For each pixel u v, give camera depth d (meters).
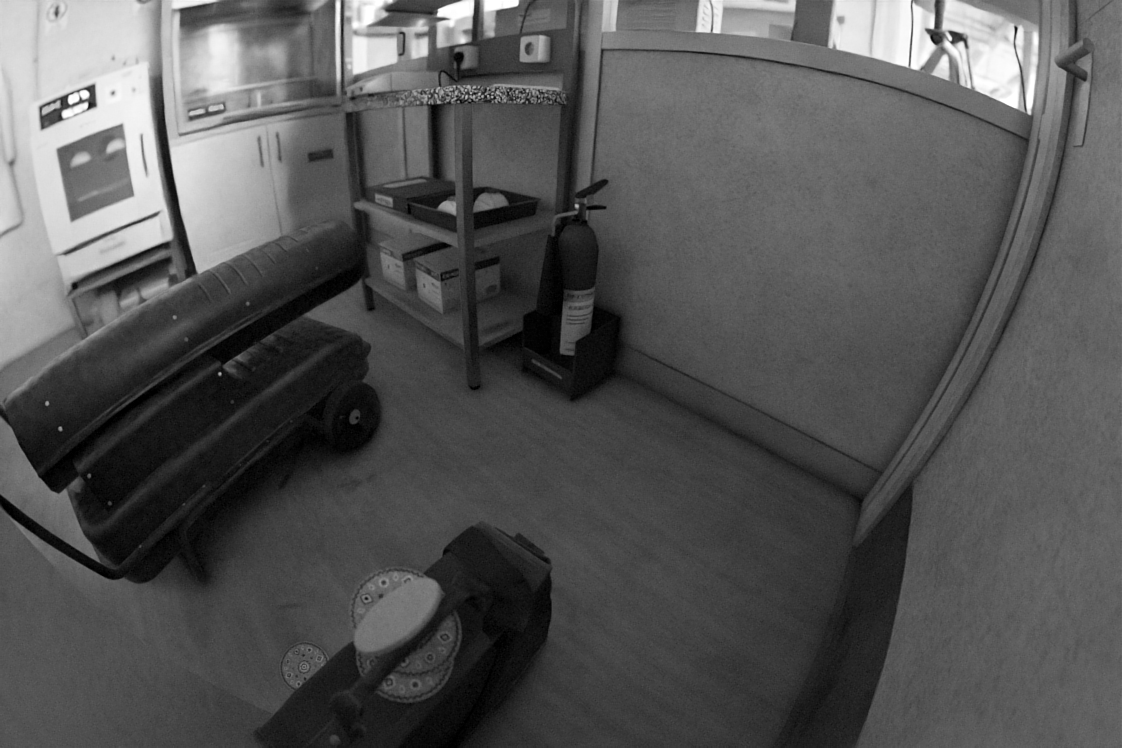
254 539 0.682
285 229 1.756
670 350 1.145
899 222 0.631
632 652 0.597
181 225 1.684
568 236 1.013
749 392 1.021
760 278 0.891
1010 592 0.198
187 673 0.226
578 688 0.540
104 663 0.117
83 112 0.720
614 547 0.783
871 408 0.802
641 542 0.794
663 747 0.451
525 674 0.557
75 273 0.939
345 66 1.600
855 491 0.882
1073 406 0.208
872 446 0.825
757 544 0.784
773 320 0.907
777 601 0.667
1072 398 0.213
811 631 0.602
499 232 1.020
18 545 0.088
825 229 0.746
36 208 0.876
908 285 0.661
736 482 0.935
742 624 0.632
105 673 0.111
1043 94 0.292
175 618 0.477
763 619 0.637
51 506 0.520
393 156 1.729
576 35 0.893
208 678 0.411
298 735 0.230
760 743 0.437
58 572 0.122
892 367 0.739
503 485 0.902
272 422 0.726
